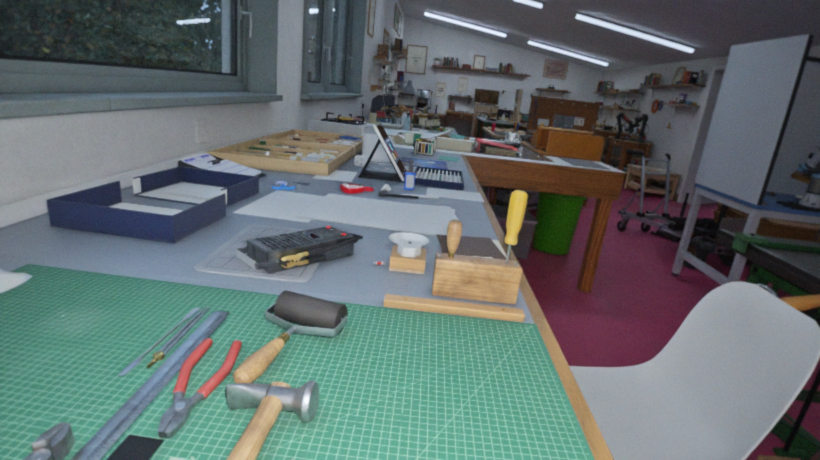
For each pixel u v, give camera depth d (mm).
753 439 926
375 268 919
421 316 736
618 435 1112
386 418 498
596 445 491
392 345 643
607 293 3163
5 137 923
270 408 455
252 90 2457
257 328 649
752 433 946
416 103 11247
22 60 1079
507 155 3043
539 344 686
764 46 2818
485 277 804
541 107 5956
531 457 462
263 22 2347
